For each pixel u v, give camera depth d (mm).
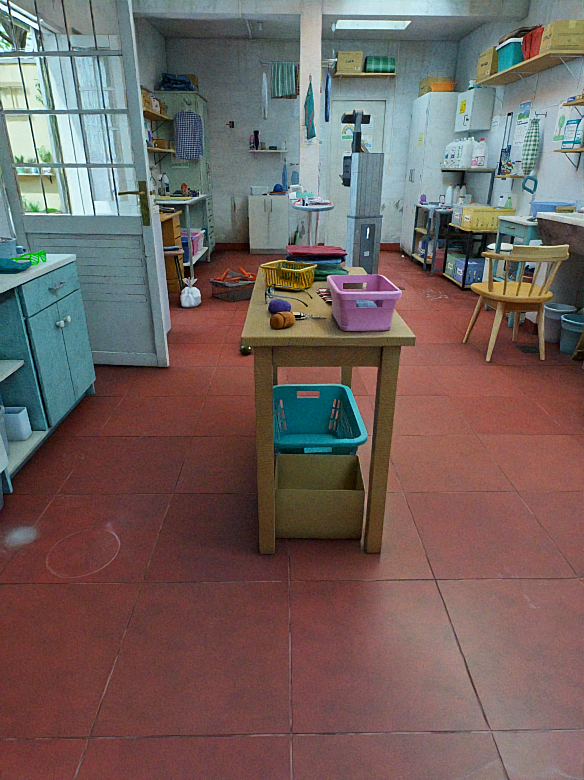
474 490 1952
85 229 2805
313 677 1233
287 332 1318
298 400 2299
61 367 2313
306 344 1296
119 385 2870
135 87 2486
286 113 6825
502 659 1281
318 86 4892
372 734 1110
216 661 1272
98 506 1848
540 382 2942
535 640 1333
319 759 1062
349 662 1271
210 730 1116
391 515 1809
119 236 2814
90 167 2670
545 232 3544
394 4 4633
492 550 1646
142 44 5449
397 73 6443
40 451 2202
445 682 1223
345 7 4636
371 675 1239
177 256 4517
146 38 5608
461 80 6448
